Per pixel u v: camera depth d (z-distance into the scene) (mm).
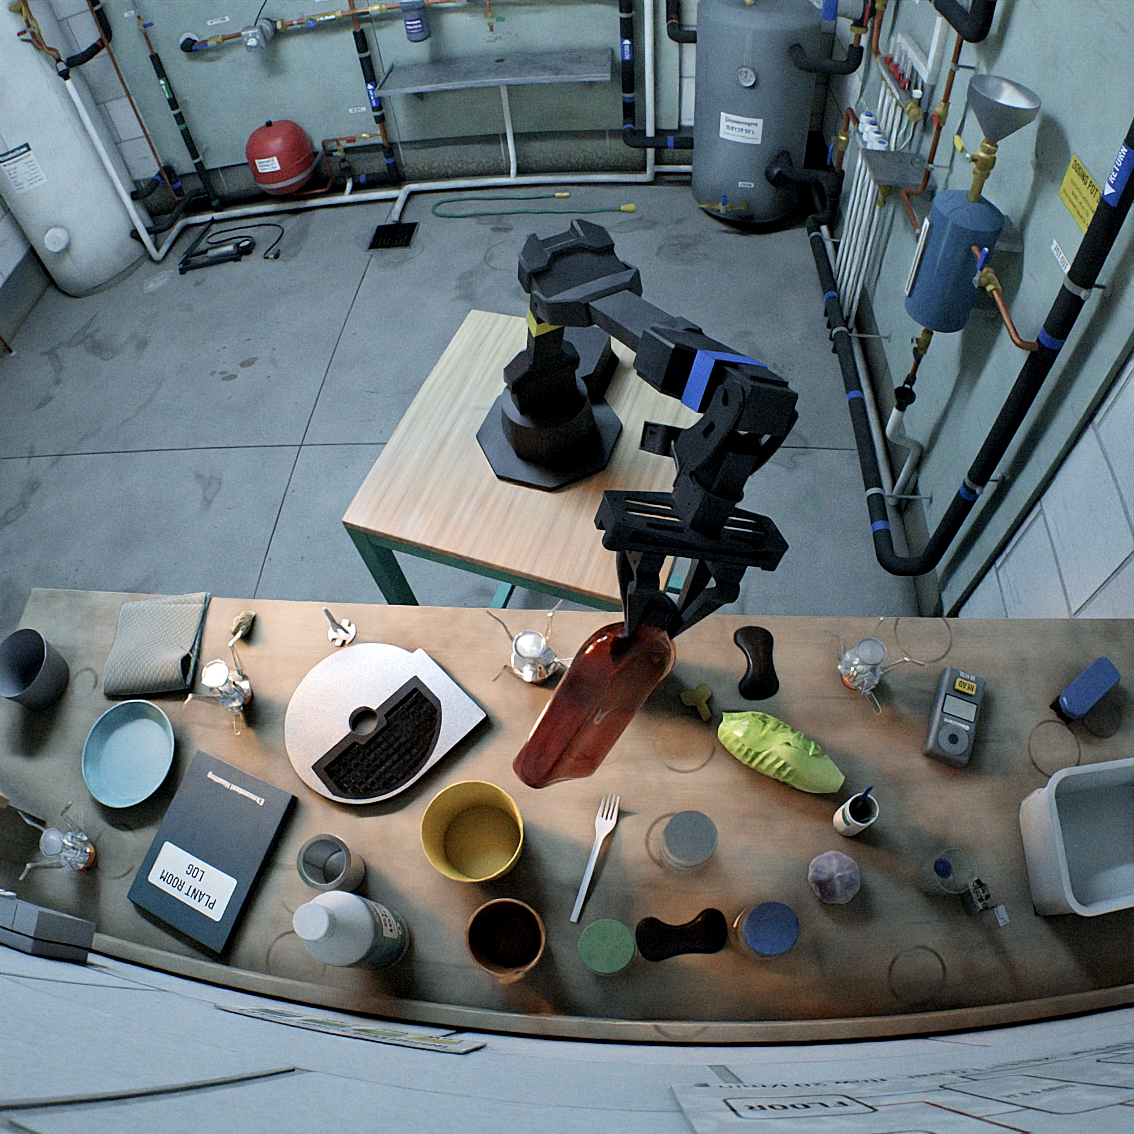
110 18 2328
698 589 626
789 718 859
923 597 1856
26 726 913
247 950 754
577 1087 362
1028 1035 503
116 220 2784
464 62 2577
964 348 1523
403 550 1103
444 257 2795
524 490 1092
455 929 762
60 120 2314
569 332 1181
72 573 2156
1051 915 702
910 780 806
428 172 3096
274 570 2100
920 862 756
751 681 881
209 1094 216
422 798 842
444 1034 604
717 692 884
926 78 1490
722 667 899
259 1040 379
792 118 2308
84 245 2738
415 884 790
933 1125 218
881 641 899
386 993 727
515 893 779
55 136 2334
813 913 741
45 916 514
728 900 758
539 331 890
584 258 724
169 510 2252
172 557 2154
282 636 963
